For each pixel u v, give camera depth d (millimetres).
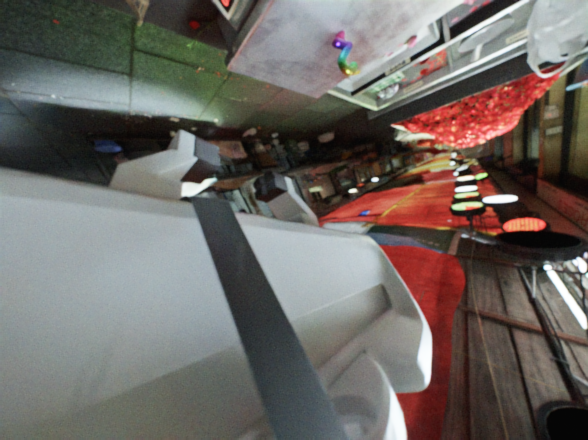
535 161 2338
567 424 380
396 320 78
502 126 1324
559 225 1781
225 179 2710
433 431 689
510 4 487
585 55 845
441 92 1115
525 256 740
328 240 76
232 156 2910
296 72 376
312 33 286
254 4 242
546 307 1191
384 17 289
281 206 99
